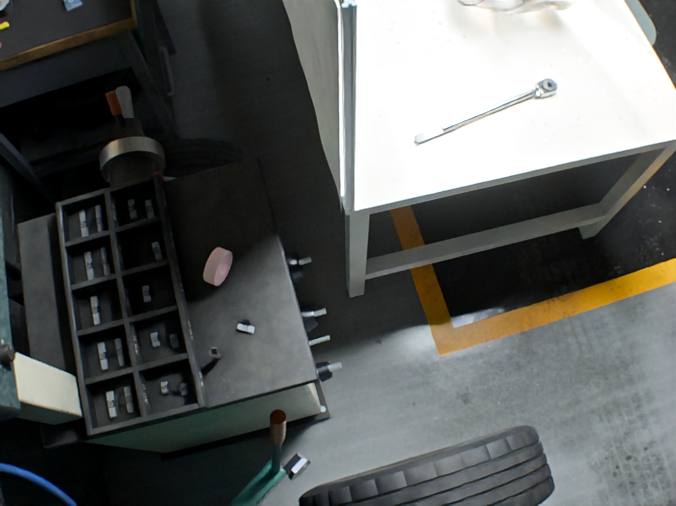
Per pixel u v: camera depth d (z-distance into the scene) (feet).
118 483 5.896
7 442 4.219
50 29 4.256
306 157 7.168
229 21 7.924
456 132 4.509
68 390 3.368
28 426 4.648
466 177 4.377
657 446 5.936
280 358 3.647
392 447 6.014
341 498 4.171
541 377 6.232
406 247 6.759
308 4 3.245
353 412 6.143
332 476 5.921
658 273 6.609
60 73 4.579
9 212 5.424
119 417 3.526
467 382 6.231
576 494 5.799
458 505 3.920
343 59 2.689
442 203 6.940
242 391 3.579
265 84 7.544
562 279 6.604
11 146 5.295
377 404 6.168
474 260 6.696
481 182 4.386
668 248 6.714
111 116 5.724
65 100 5.529
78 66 4.577
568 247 6.734
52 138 5.751
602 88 4.651
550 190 6.985
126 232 3.858
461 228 6.830
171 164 5.400
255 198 4.018
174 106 7.456
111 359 3.651
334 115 3.346
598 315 6.453
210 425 4.749
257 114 7.389
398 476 4.027
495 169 4.398
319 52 3.362
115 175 4.295
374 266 5.913
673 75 7.583
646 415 6.057
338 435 6.064
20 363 2.861
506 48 4.787
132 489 5.876
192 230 3.944
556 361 6.288
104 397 3.568
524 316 6.466
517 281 6.604
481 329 6.424
